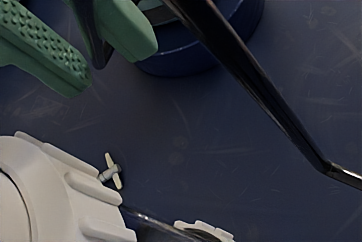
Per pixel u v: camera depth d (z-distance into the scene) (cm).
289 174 34.3
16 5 12.9
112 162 41.5
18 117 51.2
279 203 33.7
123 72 46.3
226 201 35.7
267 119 37.1
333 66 36.0
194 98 41.2
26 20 13.2
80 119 46.4
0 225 9.7
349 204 31.1
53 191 11.2
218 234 26.0
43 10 57.8
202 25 6.4
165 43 38.9
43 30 14.0
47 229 10.6
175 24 39.3
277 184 34.4
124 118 43.8
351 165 32.2
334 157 33.1
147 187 39.5
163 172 39.4
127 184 40.5
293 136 11.6
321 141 34.1
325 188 32.5
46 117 48.9
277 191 34.2
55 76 14.4
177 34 38.7
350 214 30.8
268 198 34.2
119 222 13.1
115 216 13.1
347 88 34.7
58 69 14.2
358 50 35.5
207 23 6.4
